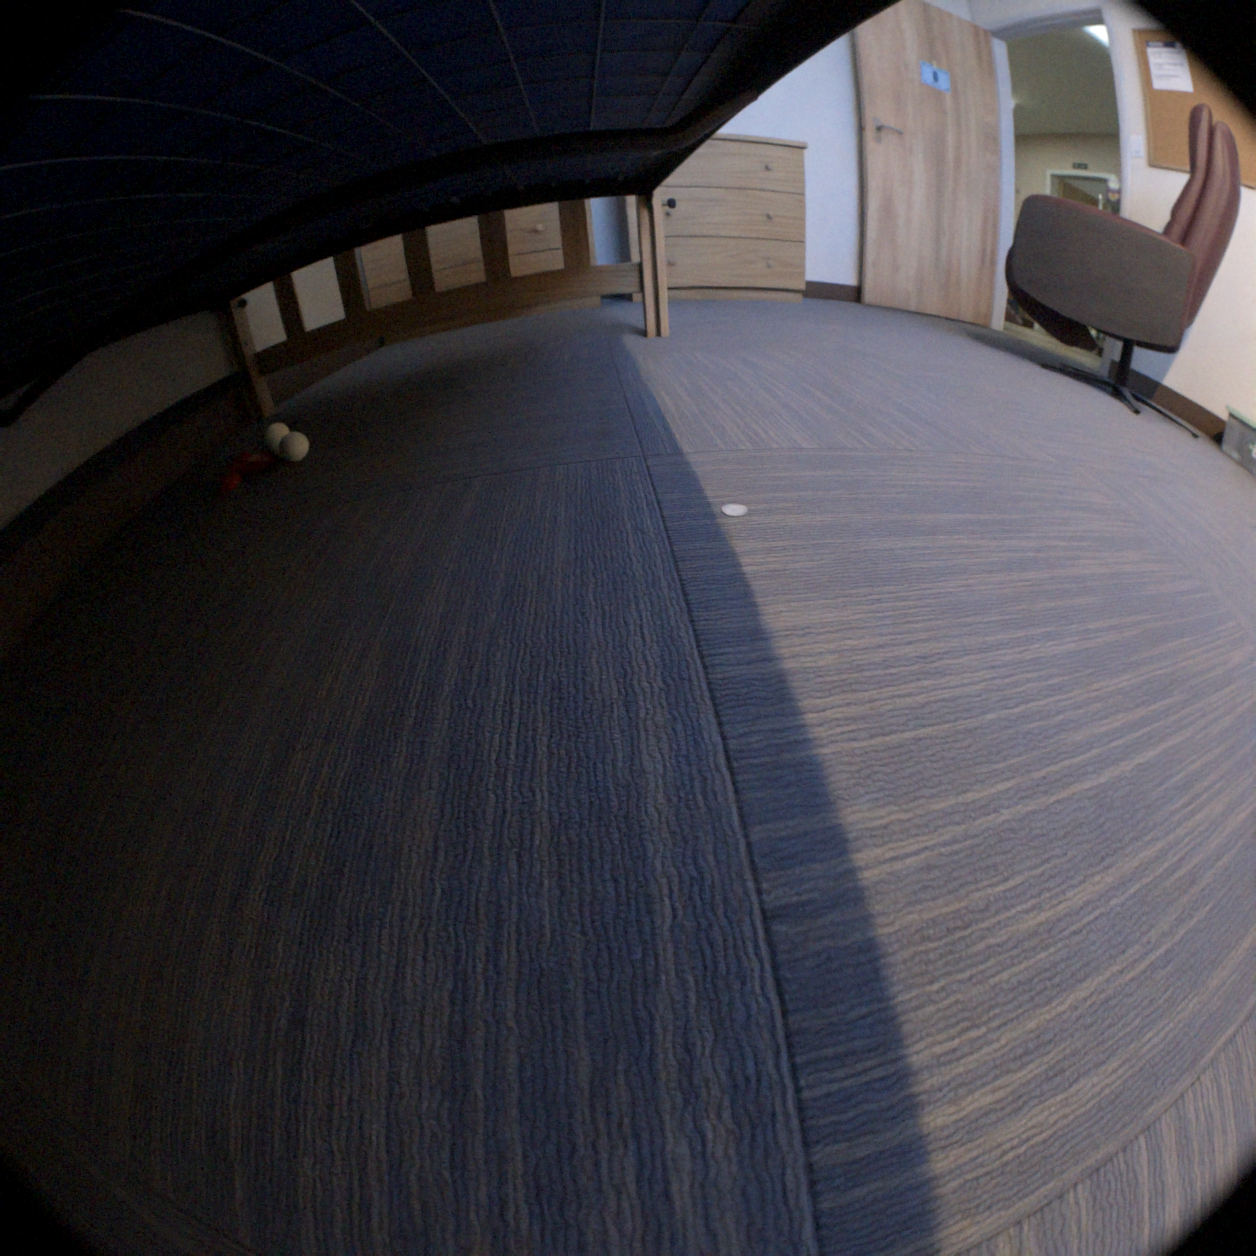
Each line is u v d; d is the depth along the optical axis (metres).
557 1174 0.081
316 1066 0.099
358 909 0.144
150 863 0.147
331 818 0.172
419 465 0.446
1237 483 0.484
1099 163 1.543
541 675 0.224
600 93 0.258
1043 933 0.111
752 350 0.774
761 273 1.623
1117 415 0.687
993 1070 0.083
